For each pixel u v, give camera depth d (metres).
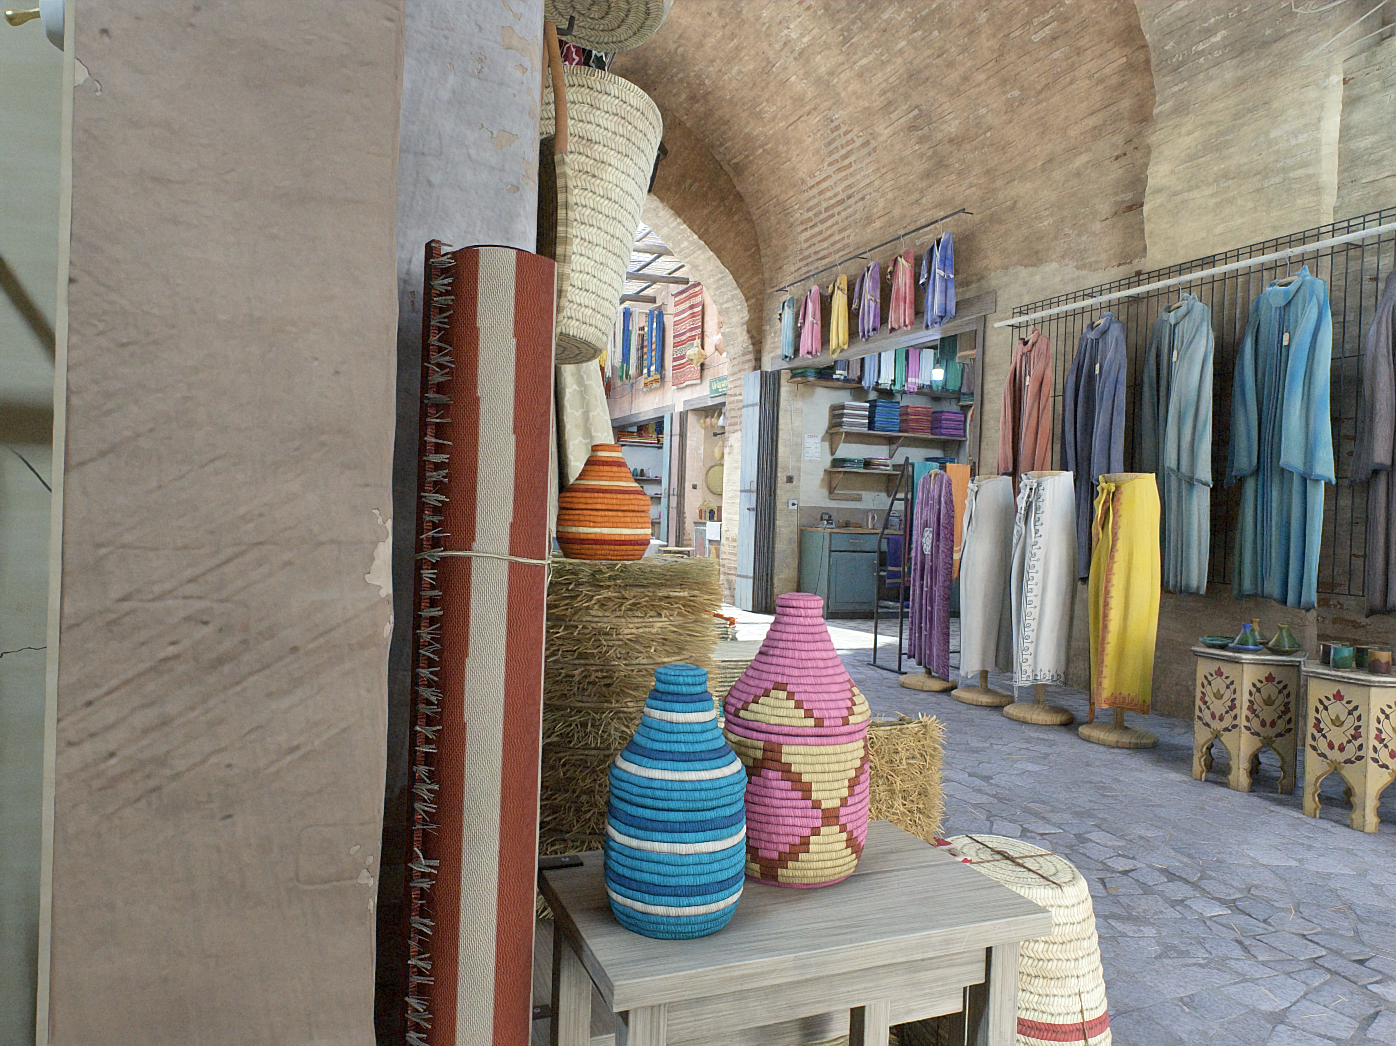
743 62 7.971
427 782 0.793
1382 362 3.811
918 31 6.565
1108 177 5.503
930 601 5.411
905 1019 1.274
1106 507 4.261
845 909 0.918
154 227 0.609
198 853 0.629
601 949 0.816
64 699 0.597
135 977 0.617
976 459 6.502
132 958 0.616
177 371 0.617
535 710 0.822
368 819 0.670
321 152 0.648
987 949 0.934
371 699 0.668
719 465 13.400
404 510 0.918
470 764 0.786
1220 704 3.592
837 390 9.465
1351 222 4.222
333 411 0.655
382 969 0.921
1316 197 4.290
